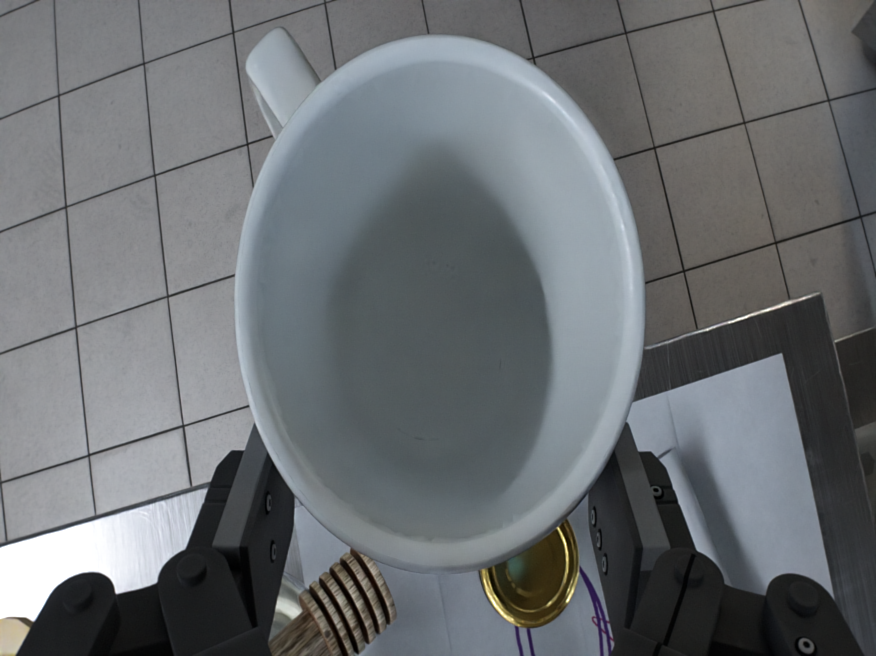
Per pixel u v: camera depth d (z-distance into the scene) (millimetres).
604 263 154
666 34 1453
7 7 1503
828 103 1426
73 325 1396
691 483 460
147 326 1392
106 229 1422
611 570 144
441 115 167
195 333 1387
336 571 331
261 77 152
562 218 172
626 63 1445
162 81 1464
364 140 167
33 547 464
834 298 1368
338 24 1472
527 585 395
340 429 198
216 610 113
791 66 1439
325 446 173
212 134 1444
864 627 444
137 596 122
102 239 1419
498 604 394
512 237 206
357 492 164
